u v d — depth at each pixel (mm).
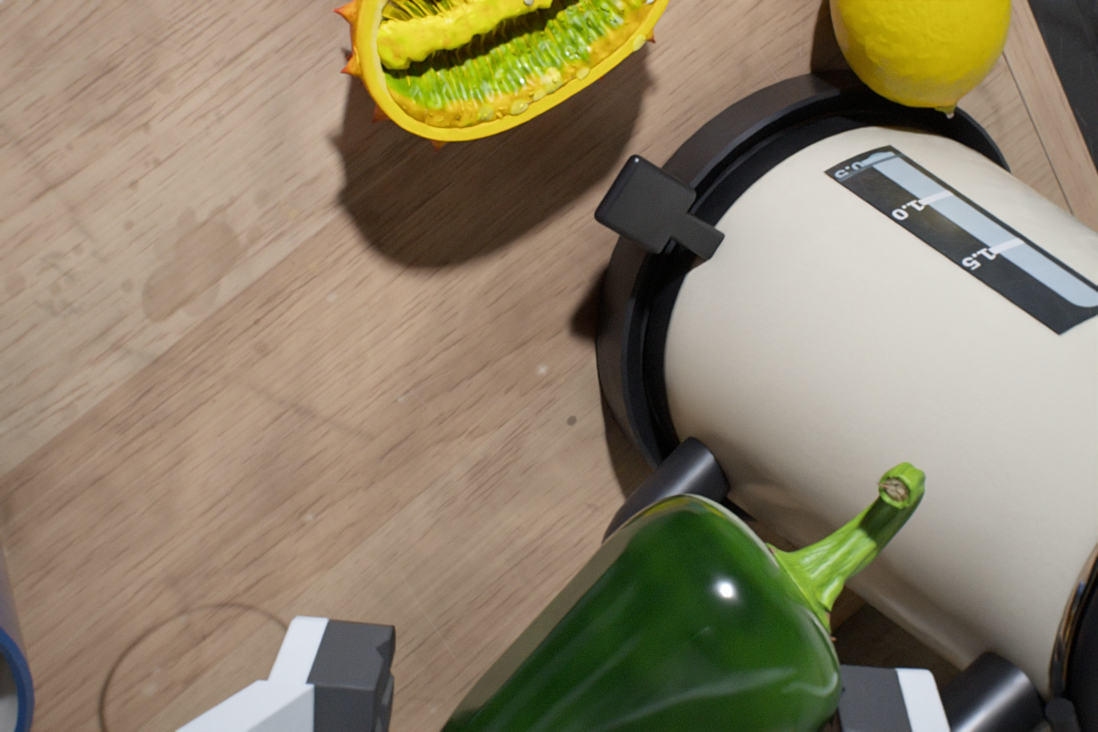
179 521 490
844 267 454
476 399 523
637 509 490
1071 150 604
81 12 418
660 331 511
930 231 449
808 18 525
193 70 437
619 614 188
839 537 201
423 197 485
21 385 450
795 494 458
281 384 488
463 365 515
